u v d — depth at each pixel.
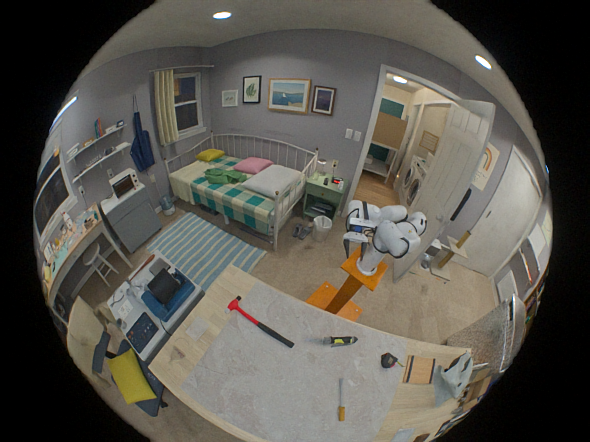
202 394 0.358
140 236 1.578
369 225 0.596
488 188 1.116
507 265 1.186
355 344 0.583
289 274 1.679
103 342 0.369
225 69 1.718
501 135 0.663
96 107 0.607
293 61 1.410
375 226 0.804
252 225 1.771
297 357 0.540
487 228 1.338
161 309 0.507
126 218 1.331
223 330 0.587
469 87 0.657
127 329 0.444
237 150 2.562
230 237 1.955
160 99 1.333
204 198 1.917
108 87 0.604
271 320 0.651
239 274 0.804
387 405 0.342
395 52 0.907
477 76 0.424
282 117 1.937
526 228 0.760
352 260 0.895
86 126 0.601
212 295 0.699
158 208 2.126
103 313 0.476
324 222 2.057
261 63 1.535
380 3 0.283
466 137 0.766
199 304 0.653
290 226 2.204
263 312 0.675
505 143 0.663
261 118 2.056
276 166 2.064
